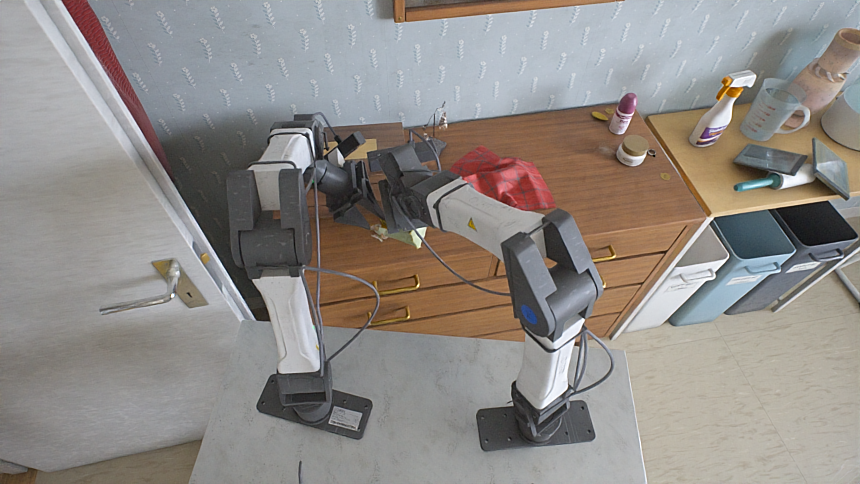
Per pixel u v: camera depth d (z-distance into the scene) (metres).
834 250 1.618
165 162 1.176
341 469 0.823
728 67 1.389
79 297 0.906
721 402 1.776
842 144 1.391
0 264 0.793
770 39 1.334
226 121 1.232
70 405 1.255
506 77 1.277
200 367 1.240
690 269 1.536
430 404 0.886
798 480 1.631
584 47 1.245
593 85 1.353
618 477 0.819
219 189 1.418
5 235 0.746
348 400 0.879
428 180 0.732
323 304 1.211
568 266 0.574
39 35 0.528
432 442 0.848
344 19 1.072
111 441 1.514
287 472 0.820
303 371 0.756
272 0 1.012
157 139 1.147
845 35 1.285
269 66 1.131
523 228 0.567
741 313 1.982
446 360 0.934
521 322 0.645
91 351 1.066
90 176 0.691
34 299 0.883
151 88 1.123
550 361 0.642
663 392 1.795
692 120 1.454
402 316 1.327
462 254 1.104
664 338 1.917
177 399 1.367
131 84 1.107
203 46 1.065
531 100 1.356
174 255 0.867
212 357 1.210
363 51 1.143
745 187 1.260
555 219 0.561
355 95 1.238
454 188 0.686
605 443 0.850
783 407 1.768
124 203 0.744
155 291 0.941
